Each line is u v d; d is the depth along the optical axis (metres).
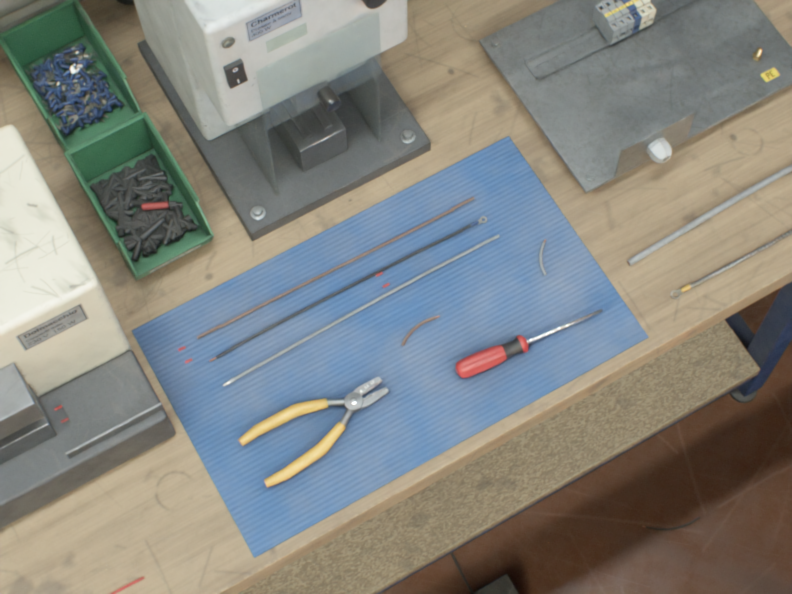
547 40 1.771
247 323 1.652
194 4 1.373
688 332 1.656
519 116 1.759
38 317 1.406
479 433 1.599
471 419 1.603
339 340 1.642
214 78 1.441
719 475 2.405
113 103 1.754
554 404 1.612
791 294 2.074
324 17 1.443
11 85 1.783
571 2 1.793
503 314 1.653
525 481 2.228
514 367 1.627
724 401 2.457
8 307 1.402
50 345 1.466
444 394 1.615
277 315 1.655
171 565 1.543
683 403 2.276
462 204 1.706
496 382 1.620
